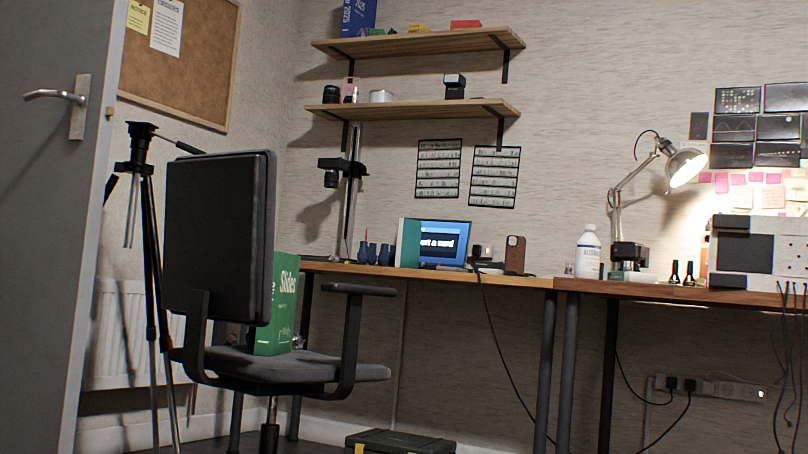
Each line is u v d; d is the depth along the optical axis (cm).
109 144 178.6
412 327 327.8
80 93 178.6
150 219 235.1
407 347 327.8
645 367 284.3
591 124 303.6
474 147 324.4
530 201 311.1
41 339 175.6
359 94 353.0
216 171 199.7
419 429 321.1
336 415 339.2
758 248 212.5
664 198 288.2
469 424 311.7
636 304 288.3
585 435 291.0
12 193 185.0
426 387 321.9
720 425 271.0
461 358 316.5
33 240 180.3
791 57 274.4
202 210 203.2
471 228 321.1
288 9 364.5
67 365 171.5
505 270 277.4
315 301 350.7
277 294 205.4
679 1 294.0
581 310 297.0
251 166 190.1
